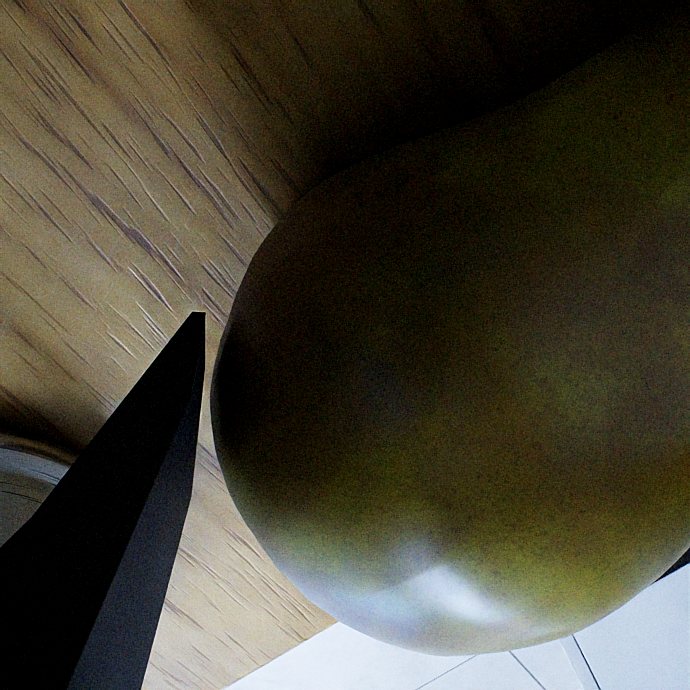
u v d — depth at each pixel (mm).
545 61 181
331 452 146
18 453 193
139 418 147
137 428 146
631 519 146
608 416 142
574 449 141
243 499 158
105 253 182
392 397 142
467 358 140
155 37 164
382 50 174
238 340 157
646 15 181
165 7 162
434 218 147
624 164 147
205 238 185
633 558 150
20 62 162
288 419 149
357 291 146
